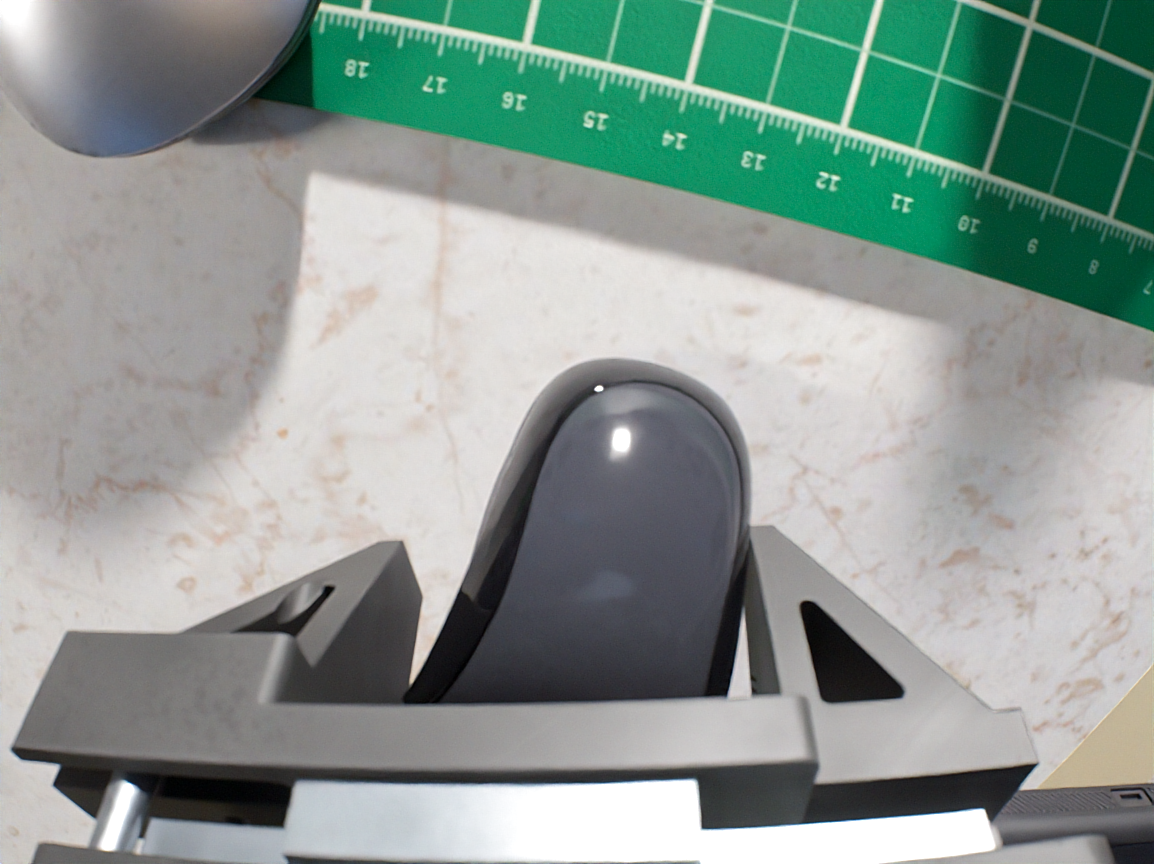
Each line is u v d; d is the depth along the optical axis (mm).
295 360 134
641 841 68
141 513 145
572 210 124
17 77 100
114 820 74
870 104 115
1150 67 110
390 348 133
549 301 130
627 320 131
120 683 81
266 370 135
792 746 71
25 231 126
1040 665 155
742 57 113
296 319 131
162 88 102
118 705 79
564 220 125
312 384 135
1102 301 125
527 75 115
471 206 124
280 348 133
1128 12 108
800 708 74
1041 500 141
